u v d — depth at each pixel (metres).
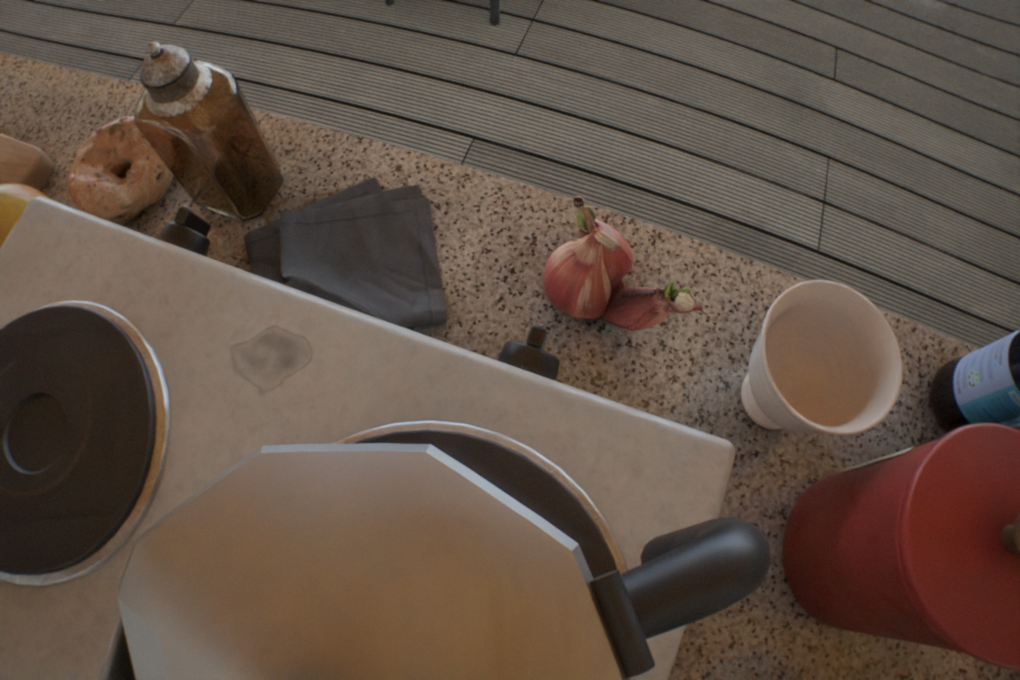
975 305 1.363
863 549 0.254
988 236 1.437
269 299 0.322
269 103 1.593
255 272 0.403
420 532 0.099
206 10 1.749
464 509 0.103
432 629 0.092
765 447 0.365
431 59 1.637
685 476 0.287
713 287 0.403
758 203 1.466
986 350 0.323
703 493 0.284
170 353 0.312
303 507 0.101
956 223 1.449
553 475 0.280
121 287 0.327
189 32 1.715
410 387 0.305
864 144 1.536
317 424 0.299
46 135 0.464
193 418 0.300
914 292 1.389
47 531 0.268
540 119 1.554
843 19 1.721
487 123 1.552
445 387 0.305
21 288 0.328
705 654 0.323
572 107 1.570
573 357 0.388
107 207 0.405
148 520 0.281
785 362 0.352
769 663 0.319
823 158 1.517
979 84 1.633
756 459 0.363
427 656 0.090
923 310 1.360
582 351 0.389
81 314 0.310
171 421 0.299
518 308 0.400
